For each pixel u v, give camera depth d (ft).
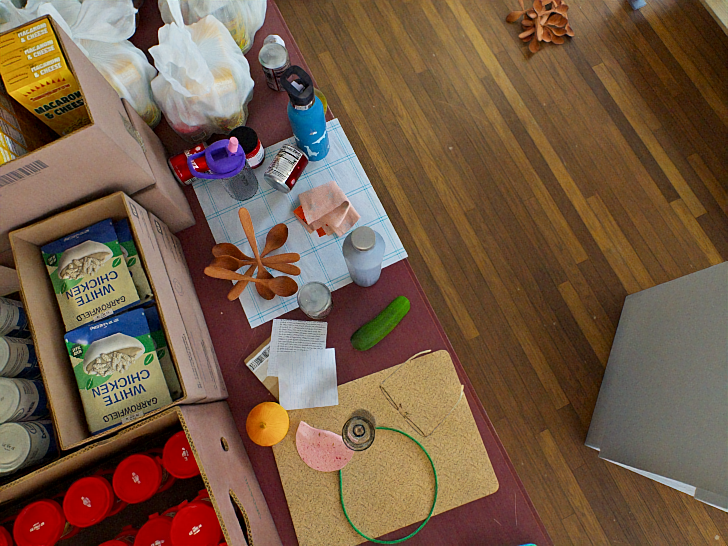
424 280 5.791
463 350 5.579
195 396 2.339
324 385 3.030
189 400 2.340
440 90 6.443
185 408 2.315
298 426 2.965
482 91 6.434
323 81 6.490
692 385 3.915
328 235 3.272
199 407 2.500
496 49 6.597
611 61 6.537
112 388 2.365
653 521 5.115
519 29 6.676
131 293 2.545
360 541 2.803
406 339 3.103
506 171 6.141
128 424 2.208
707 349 3.907
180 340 2.435
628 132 6.267
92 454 2.381
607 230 5.933
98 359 2.378
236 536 2.193
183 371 2.304
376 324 2.979
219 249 3.218
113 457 2.899
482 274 5.804
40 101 2.262
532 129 6.288
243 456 2.831
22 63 2.179
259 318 3.140
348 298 3.173
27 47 2.203
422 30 6.683
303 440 2.936
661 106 6.359
